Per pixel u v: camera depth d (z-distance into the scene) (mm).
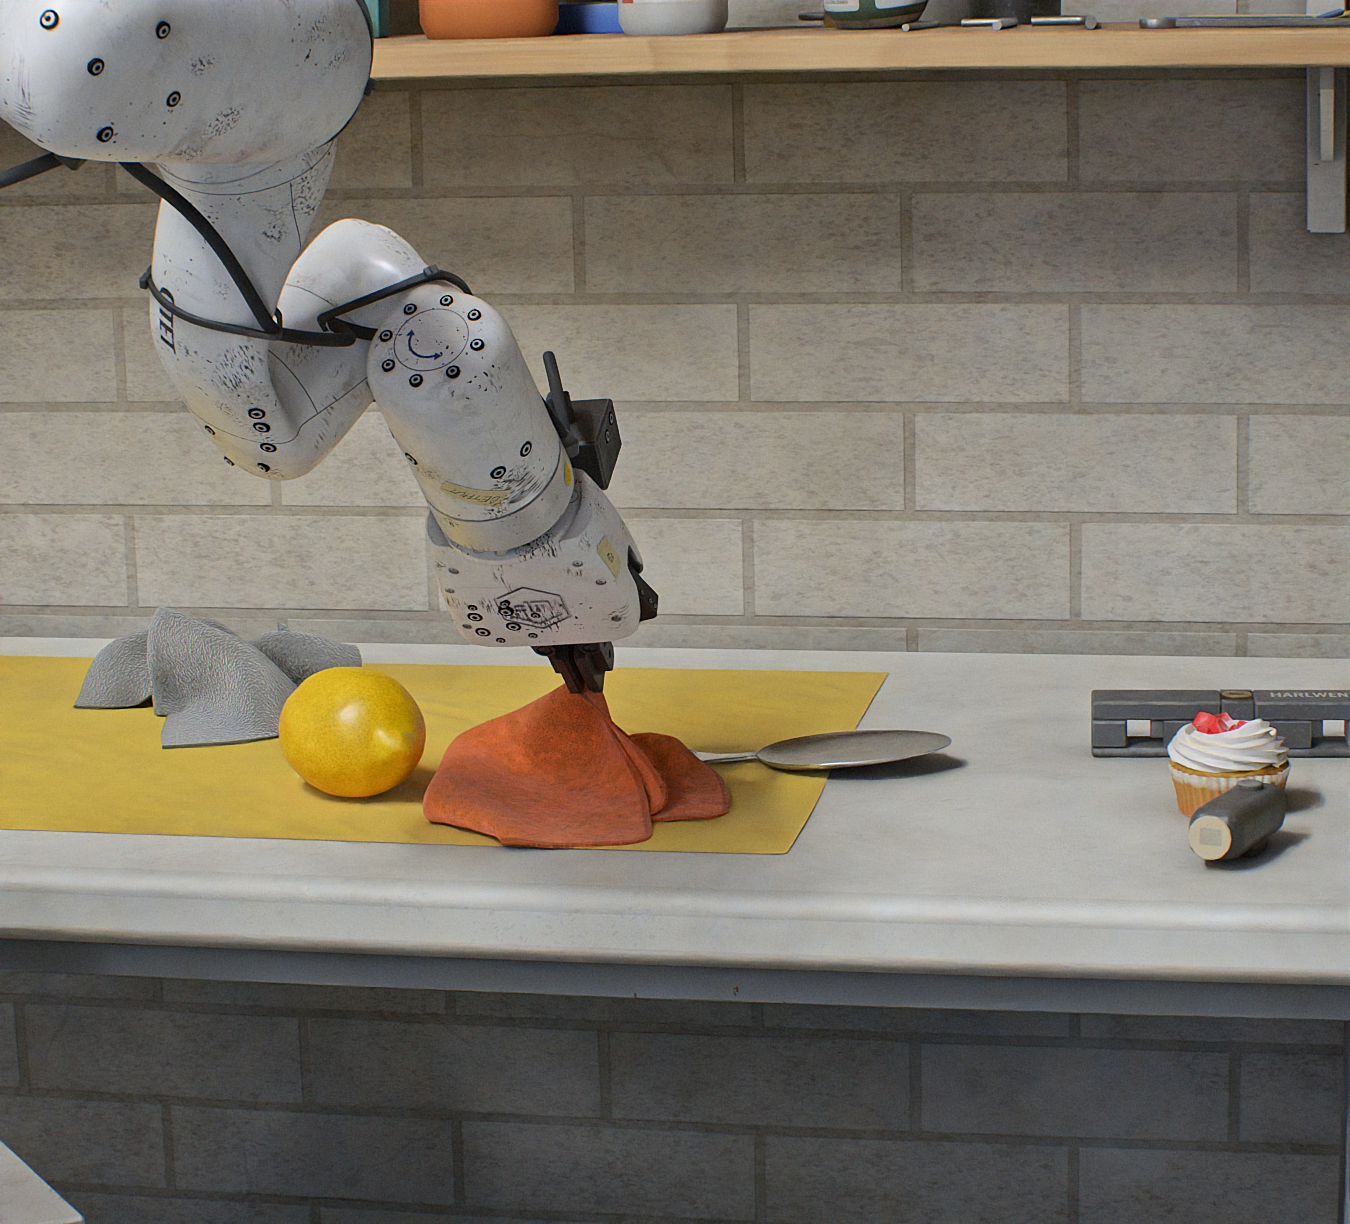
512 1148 2399
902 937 1644
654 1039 2360
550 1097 2385
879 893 1655
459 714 2066
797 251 2228
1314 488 2192
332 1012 2405
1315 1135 2280
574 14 2094
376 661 2232
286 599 2348
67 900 1729
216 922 1715
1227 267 2174
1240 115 2152
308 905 1703
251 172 1493
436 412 1587
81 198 2319
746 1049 2348
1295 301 2169
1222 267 2174
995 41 1916
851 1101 2341
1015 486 2231
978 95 2183
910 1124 2336
